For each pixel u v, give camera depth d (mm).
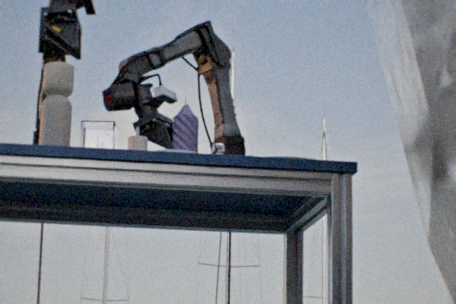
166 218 3039
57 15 2589
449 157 830
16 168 2475
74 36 2570
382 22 1239
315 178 2557
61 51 2835
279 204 2944
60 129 2526
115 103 2842
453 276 1196
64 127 2534
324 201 2651
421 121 971
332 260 2518
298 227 3056
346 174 2570
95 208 3006
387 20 1140
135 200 2931
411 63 930
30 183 2754
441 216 1059
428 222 1228
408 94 1071
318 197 2690
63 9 2579
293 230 3041
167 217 3040
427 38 790
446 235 1088
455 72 697
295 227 2996
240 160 2531
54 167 2488
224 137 2994
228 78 3038
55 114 2531
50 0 2637
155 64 2923
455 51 677
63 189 2815
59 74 2554
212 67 3015
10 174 2459
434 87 802
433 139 875
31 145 2471
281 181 2556
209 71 3026
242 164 2530
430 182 1035
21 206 2979
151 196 2876
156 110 2886
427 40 792
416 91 948
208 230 3068
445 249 1158
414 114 1048
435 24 738
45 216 2982
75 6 2591
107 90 2861
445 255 1186
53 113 2531
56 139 2519
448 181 892
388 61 1288
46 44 2852
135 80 2875
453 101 738
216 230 3071
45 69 2572
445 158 848
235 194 2830
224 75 3031
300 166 2548
